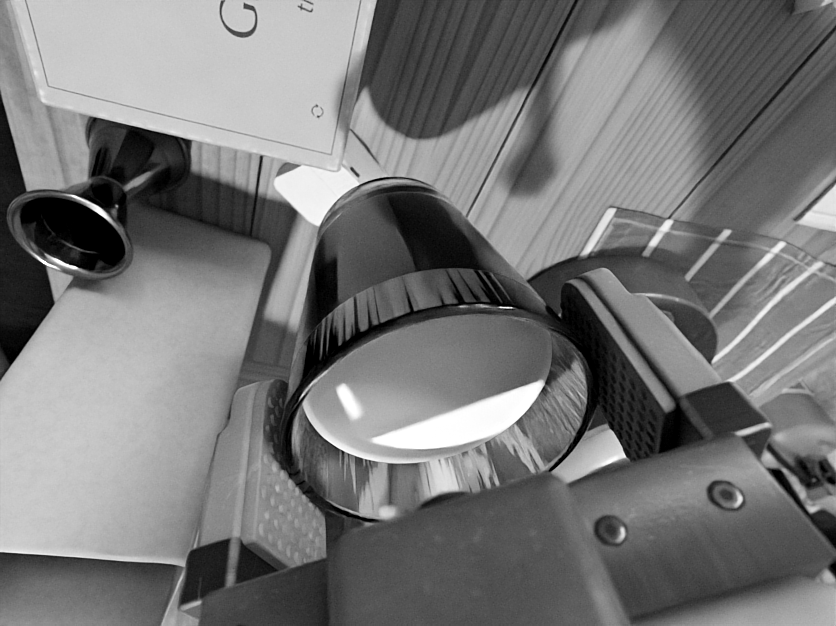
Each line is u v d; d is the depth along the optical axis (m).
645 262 0.349
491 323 0.127
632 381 0.100
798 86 0.274
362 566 0.056
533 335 0.132
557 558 0.051
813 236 0.354
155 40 0.186
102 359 0.231
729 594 0.064
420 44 0.250
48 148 0.283
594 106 0.278
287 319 0.396
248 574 0.093
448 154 0.296
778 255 0.363
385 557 0.056
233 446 0.112
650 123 0.286
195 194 0.309
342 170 0.266
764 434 0.081
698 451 0.075
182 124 0.210
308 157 0.223
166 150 0.273
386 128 0.283
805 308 0.405
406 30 0.245
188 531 0.199
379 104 0.272
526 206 0.326
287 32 0.186
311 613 0.074
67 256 0.238
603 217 0.332
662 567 0.066
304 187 0.290
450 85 0.266
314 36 0.187
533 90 0.270
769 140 0.297
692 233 0.344
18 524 0.177
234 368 0.260
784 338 0.437
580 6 0.241
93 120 0.269
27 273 1.422
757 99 0.278
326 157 0.224
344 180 0.273
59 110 0.268
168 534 0.194
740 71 0.267
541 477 0.058
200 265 0.297
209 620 0.078
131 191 0.255
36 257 0.230
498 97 0.272
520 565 0.051
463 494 0.062
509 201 0.322
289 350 0.424
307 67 0.195
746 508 0.068
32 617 0.275
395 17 0.241
